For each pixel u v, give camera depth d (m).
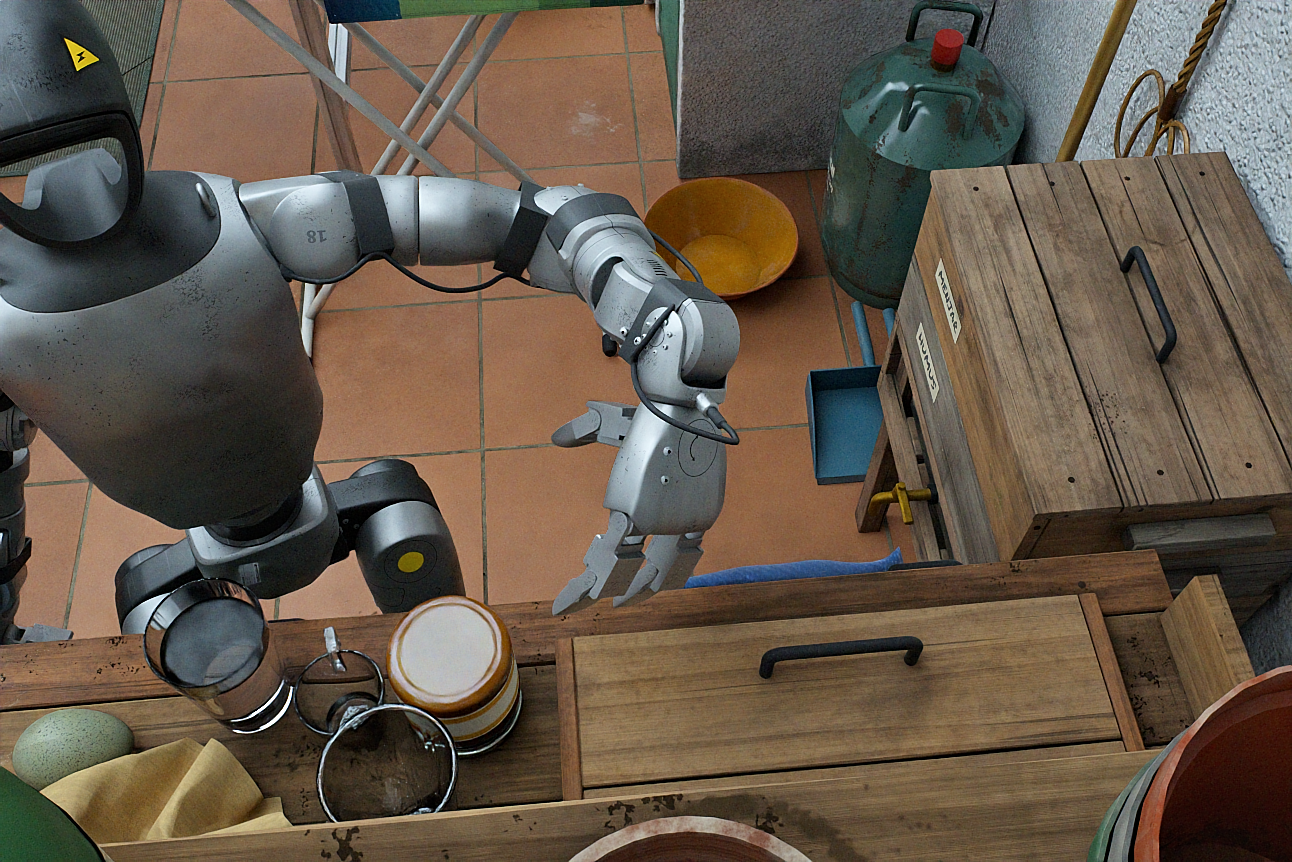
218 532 1.104
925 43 1.943
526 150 2.462
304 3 1.991
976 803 0.324
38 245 0.805
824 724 0.882
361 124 2.504
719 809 0.323
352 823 0.322
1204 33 1.411
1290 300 1.265
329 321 2.223
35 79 0.658
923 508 1.552
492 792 0.875
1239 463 1.156
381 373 2.159
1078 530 1.169
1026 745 0.874
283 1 2.719
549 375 2.157
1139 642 0.938
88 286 0.805
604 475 2.044
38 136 0.663
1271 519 1.188
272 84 2.570
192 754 0.881
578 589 0.786
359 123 2.505
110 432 0.870
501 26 1.701
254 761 0.887
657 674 0.903
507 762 0.886
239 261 0.840
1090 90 1.561
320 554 1.149
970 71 1.901
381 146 2.469
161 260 0.817
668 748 0.872
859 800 0.324
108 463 0.910
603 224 0.841
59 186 0.777
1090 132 1.788
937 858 0.316
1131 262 1.271
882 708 0.889
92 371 0.828
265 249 0.855
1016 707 0.889
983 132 1.895
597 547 0.774
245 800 0.843
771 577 1.031
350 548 1.214
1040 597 0.958
